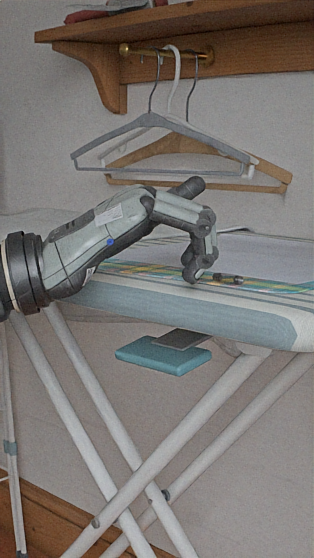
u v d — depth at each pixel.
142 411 1.640
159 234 1.017
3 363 1.796
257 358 0.787
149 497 1.099
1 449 2.081
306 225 1.261
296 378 0.925
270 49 1.203
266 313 0.604
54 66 1.595
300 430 1.367
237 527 1.527
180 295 0.664
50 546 1.977
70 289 0.617
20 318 1.125
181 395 1.548
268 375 1.387
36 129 1.680
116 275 0.741
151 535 1.716
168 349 0.742
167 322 0.677
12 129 1.742
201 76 1.310
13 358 1.937
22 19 1.637
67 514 1.891
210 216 0.643
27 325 1.126
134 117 1.467
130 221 0.604
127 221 0.604
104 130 1.531
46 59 1.608
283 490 1.424
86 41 1.365
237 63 1.252
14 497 1.914
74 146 1.604
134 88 1.450
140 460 1.113
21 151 1.735
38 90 1.648
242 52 1.240
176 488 1.104
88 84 1.534
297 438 1.375
